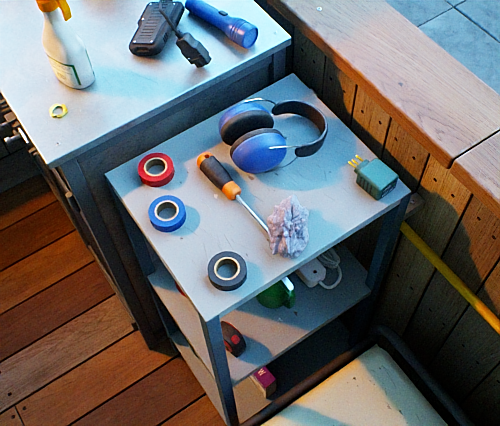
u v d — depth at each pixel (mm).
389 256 1285
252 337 1358
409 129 1057
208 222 1070
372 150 1239
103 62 1168
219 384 1268
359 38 1144
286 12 1212
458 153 1002
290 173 1115
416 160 1122
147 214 1083
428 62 1106
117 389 1837
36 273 2047
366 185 1069
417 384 1664
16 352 1915
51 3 995
